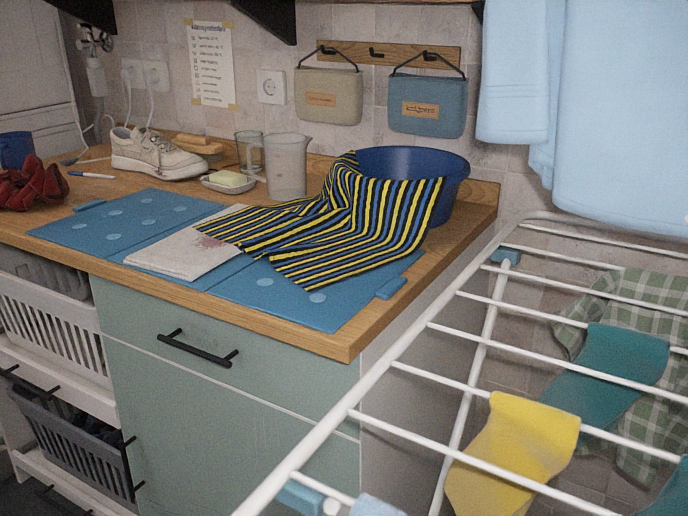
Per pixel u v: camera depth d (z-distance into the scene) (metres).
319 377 0.889
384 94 1.302
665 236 1.015
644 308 0.887
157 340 1.083
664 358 0.703
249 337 0.941
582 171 0.657
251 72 1.471
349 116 1.289
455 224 1.161
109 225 1.160
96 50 1.740
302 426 0.953
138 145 1.460
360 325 0.827
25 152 1.459
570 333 0.954
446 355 1.176
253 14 1.226
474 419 1.504
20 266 1.593
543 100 0.646
